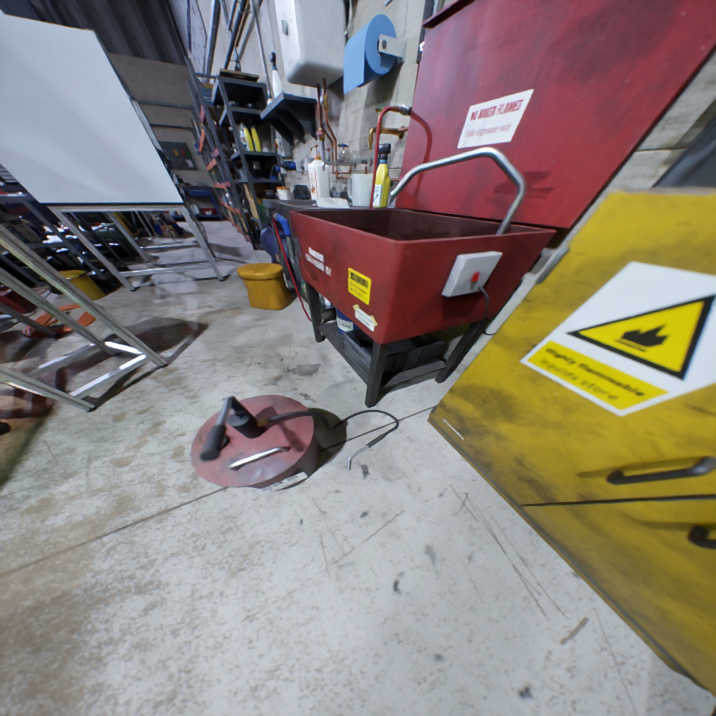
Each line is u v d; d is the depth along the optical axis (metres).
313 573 0.616
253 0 1.555
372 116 1.083
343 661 0.503
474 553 0.657
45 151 1.393
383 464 0.863
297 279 2.008
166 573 0.611
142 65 4.386
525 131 0.566
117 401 1.086
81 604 0.564
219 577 0.607
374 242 0.470
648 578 0.437
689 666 0.437
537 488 0.586
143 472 0.822
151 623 0.541
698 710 0.463
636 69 0.407
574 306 0.365
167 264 2.917
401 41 0.810
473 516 0.731
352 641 0.525
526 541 0.681
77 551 0.644
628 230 0.286
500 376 0.545
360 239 0.512
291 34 0.991
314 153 1.690
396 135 0.980
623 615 0.550
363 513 0.732
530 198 0.607
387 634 0.535
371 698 0.467
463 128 0.683
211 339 1.532
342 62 1.058
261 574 0.613
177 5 3.580
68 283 0.840
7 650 0.507
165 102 4.809
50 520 0.701
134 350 1.219
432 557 0.648
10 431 0.946
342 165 1.313
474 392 0.645
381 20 0.767
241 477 0.506
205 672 0.489
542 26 0.481
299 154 1.909
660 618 0.448
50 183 1.493
